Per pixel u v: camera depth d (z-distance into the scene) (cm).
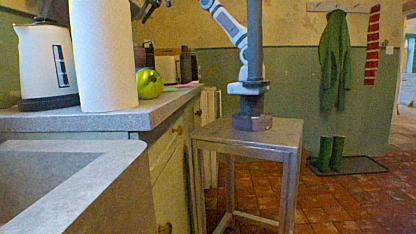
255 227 121.0
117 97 38.6
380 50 182.9
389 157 202.9
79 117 36.7
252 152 63.5
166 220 55.1
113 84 37.7
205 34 189.0
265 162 213.2
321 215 126.8
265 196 153.2
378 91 192.1
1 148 31.6
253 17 60.5
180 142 73.7
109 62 36.6
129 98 40.9
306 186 163.4
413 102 474.7
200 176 78.7
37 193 32.1
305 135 206.7
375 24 169.7
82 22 33.9
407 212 118.7
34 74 42.3
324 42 182.0
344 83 176.1
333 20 172.1
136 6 104.8
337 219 121.4
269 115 79.6
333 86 181.3
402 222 111.0
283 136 66.9
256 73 64.3
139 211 27.7
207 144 71.0
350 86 174.7
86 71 35.9
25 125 37.8
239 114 80.2
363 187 153.4
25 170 31.3
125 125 36.6
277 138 65.2
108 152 29.3
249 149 63.8
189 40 191.0
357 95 194.4
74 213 15.5
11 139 39.1
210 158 154.7
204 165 156.1
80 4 33.1
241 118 76.2
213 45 191.0
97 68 35.9
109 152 29.3
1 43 51.3
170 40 191.8
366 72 186.0
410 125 317.1
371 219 117.5
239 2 180.8
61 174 30.9
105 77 36.7
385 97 193.1
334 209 131.3
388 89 191.0
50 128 37.6
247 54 65.4
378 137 203.1
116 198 21.7
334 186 159.0
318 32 183.0
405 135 268.8
